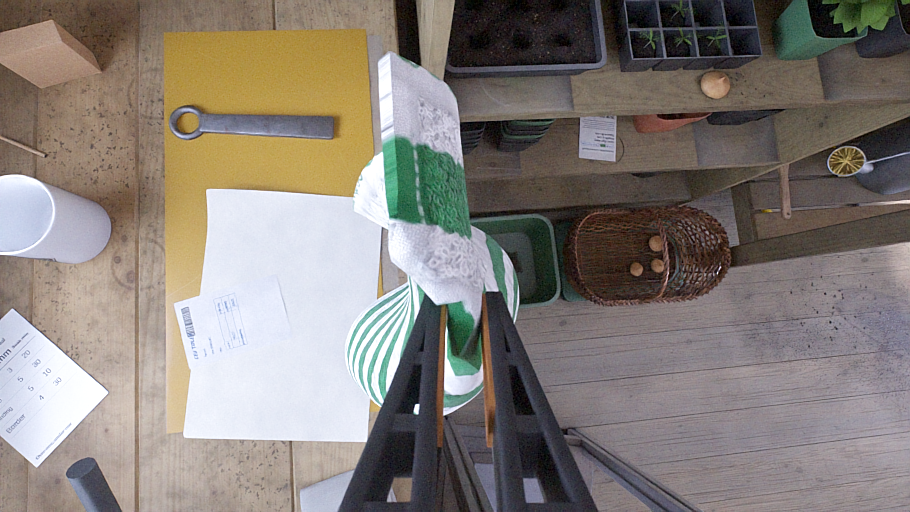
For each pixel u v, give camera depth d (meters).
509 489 0.070
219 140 0.605
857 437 1.538
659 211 1.411
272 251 0.593
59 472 0.539
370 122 0.628
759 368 1.536
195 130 0.596
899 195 1.387
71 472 0.394
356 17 0.647
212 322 0.574
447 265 0.097
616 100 0.734
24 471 0.536
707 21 0.748
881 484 1.525
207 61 0.617
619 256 1.496
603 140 1.088
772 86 0.765
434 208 0.097
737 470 1.485
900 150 1.249
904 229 0.929
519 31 0.692
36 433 0.540
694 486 1.465
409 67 0.100
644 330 1.515
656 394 1.492
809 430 1.525
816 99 0.769
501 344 0.098
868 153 1.336
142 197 0.588
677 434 1.482
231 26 0.628
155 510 0.543
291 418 0.569
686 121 1.010
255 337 0.577
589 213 1.362
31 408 0.543
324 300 0.591
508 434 0.078
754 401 1.520
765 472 1.493
